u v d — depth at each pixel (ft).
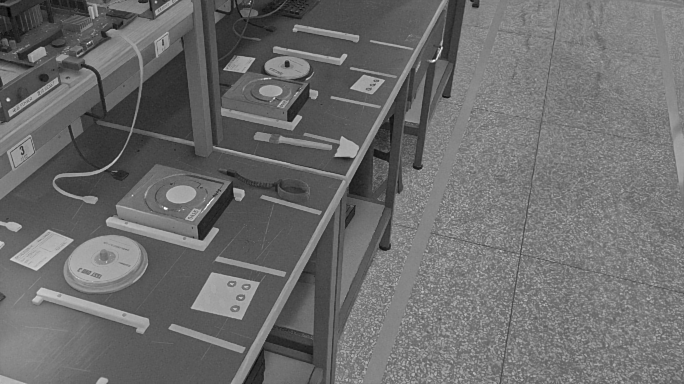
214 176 4.570
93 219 4.150
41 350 3.334
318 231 4.181
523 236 8.197
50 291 3.591
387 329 6.895
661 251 8.099
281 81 5.440
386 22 6.827
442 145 9.755
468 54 12.263
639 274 7.753
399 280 7.476
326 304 5.211
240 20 6.687
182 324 3.512
